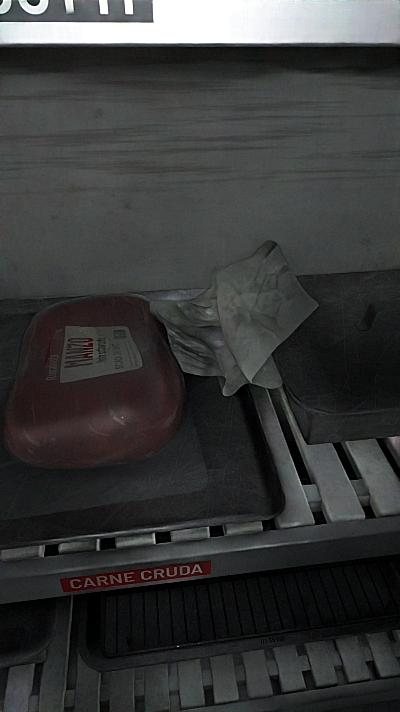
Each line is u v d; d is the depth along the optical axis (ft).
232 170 2.183
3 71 1.847
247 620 2.474
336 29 0.640
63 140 2.017
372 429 1.634
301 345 1.760
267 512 1.377
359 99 2.077
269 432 1.715
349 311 1.933
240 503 1.472
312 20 0.630
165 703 2.186
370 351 1.721
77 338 1.792
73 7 0.588
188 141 2.085
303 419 1.607
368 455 1.635
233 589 2.496
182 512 1.445
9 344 2.110
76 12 0.591
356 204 2.360
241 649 2.171
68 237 2.266
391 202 2.379
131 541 1.374
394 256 2.563
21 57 1.828
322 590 2.601
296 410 1.694
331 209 2.358
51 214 2.192
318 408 1.489
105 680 2.836
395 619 2.283
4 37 0.597
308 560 1.440
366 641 2.416
